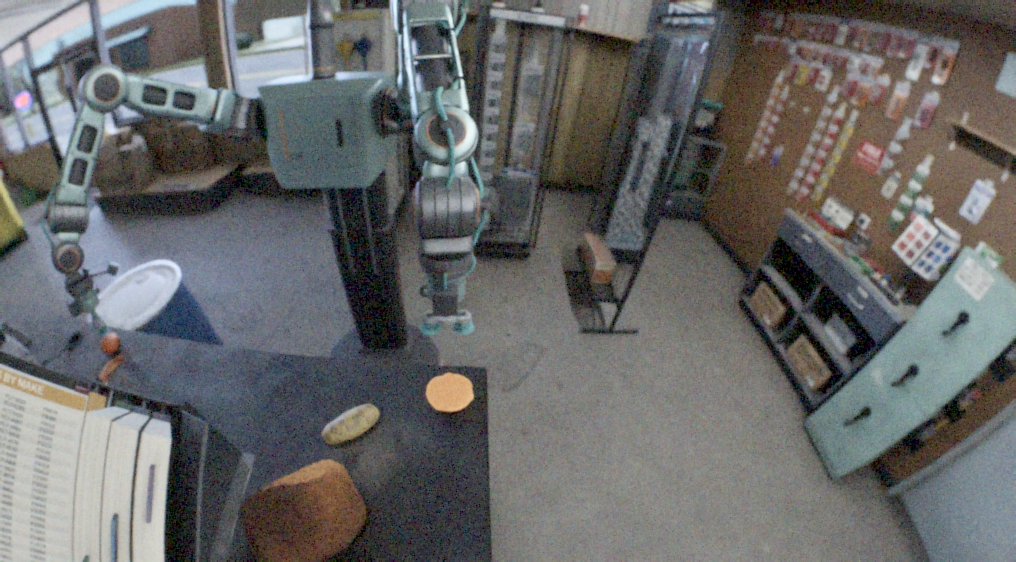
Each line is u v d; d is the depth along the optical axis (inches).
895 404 42.26
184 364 19.29
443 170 14.27
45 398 6.76
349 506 13.97
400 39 17.77
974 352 28.11
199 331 41.21
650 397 69.82
